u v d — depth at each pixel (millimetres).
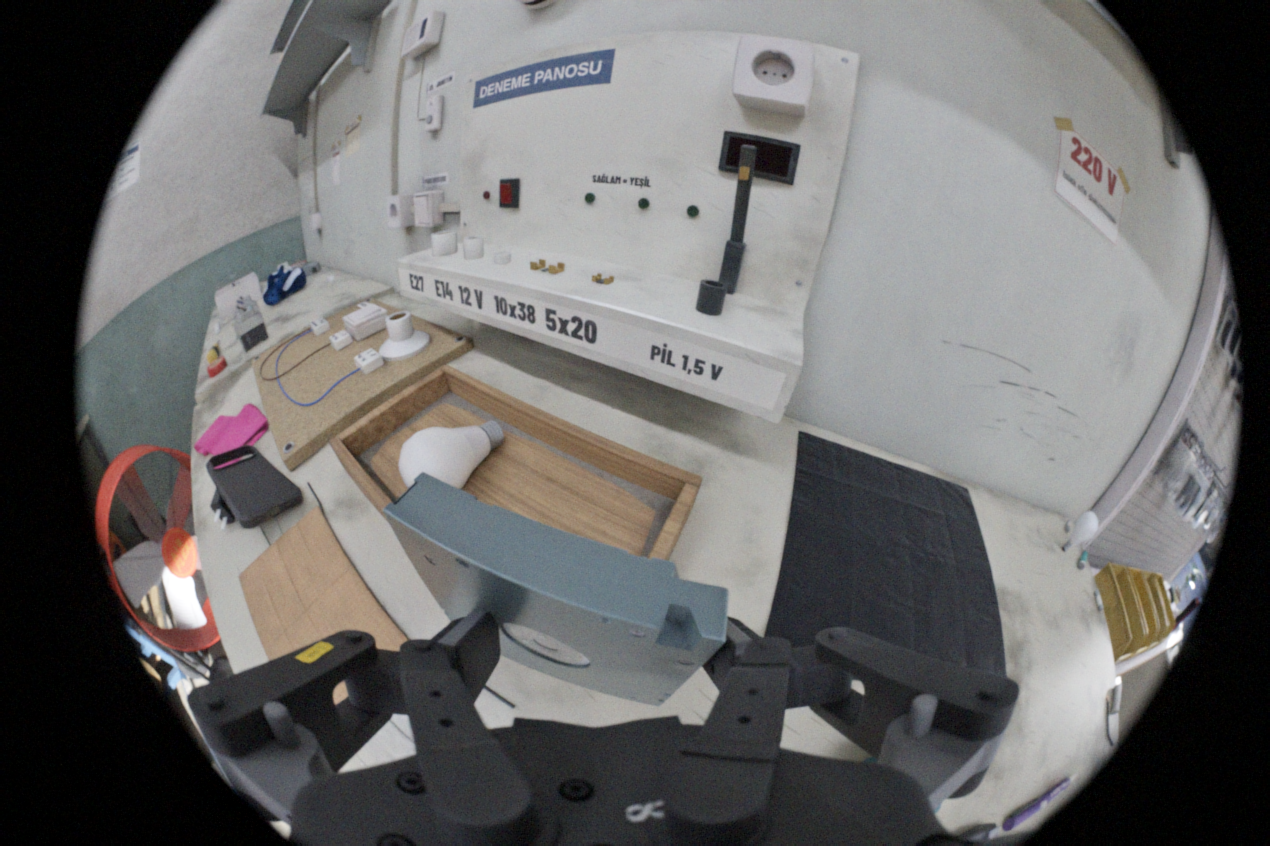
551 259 390
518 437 312
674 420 381
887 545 250
